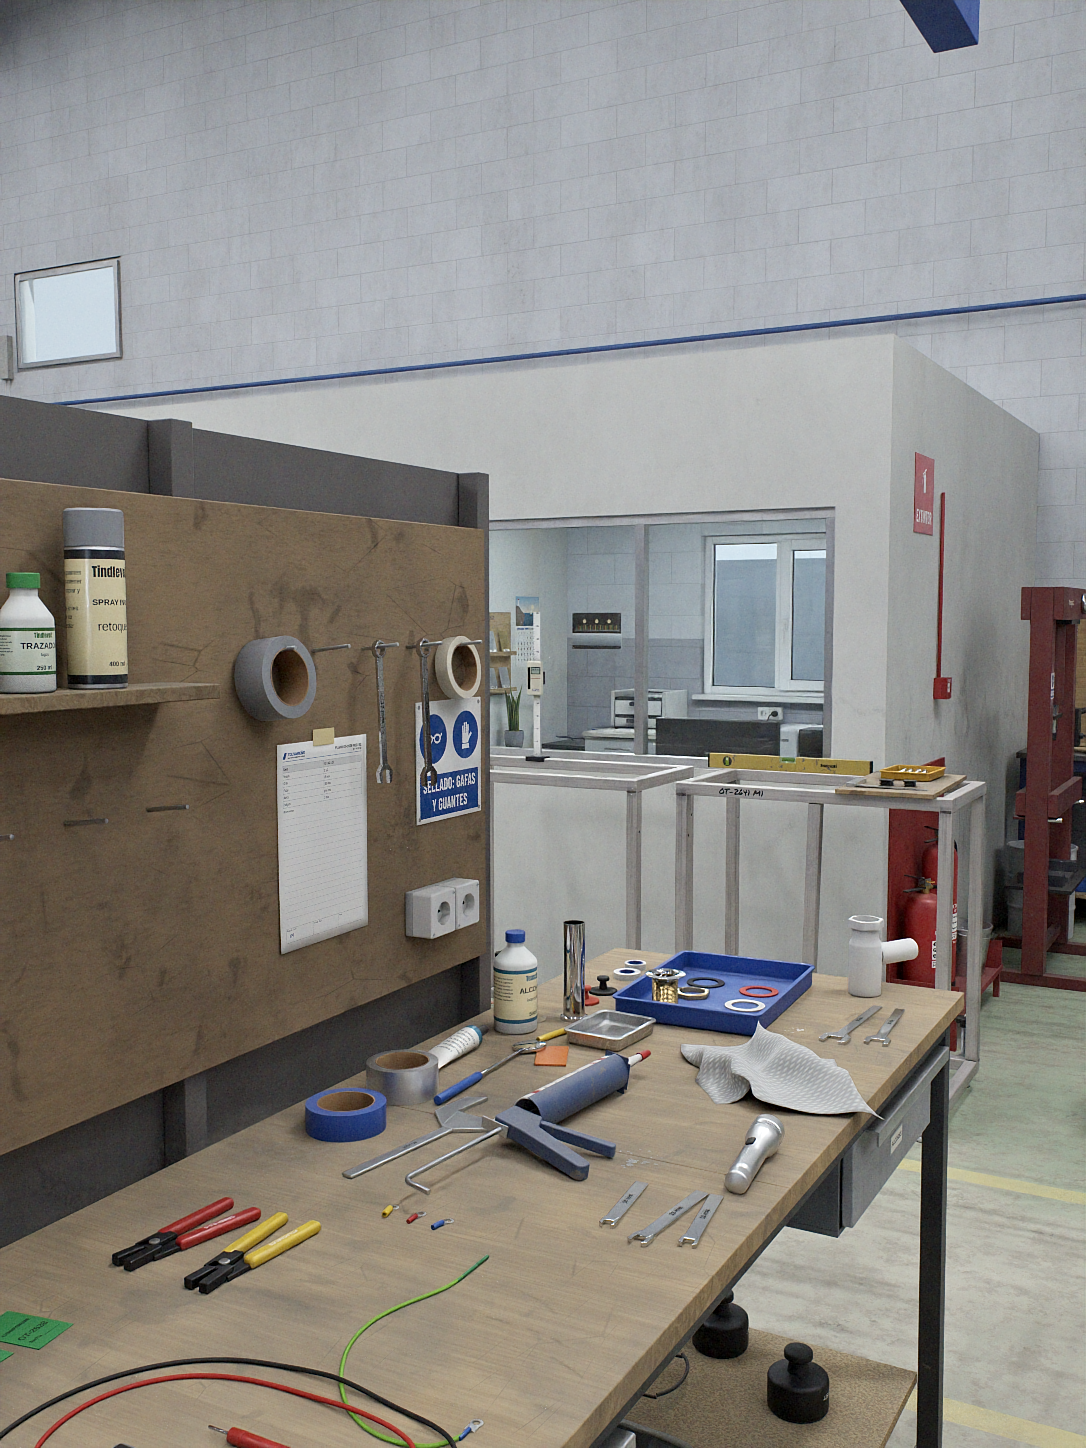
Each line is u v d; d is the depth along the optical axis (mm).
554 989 2580
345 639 2050
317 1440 1176
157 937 1733
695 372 5270
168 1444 1171
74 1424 1201
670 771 4876
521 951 2307
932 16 2362
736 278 8381
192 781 1777
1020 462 7155
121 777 1669
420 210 9424
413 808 2226
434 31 9270
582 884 5666
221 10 10117
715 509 5270
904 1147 2364
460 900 2265
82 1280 1458
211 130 10243
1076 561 7566
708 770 5361
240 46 10058
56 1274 1471
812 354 5047
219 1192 1677
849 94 7978
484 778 2418
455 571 2309
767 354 5128
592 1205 1638
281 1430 1190
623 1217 1606
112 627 1542
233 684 1838
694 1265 1488
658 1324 1365
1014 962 6357
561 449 5569
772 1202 1647
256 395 10222
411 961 2238
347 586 2049
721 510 5259
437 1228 1577
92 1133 1725
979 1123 4347
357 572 2070
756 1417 2450
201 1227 1554
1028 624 7560
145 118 10541
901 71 7830
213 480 1869
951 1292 3268
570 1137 1793
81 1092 1634
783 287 8244
